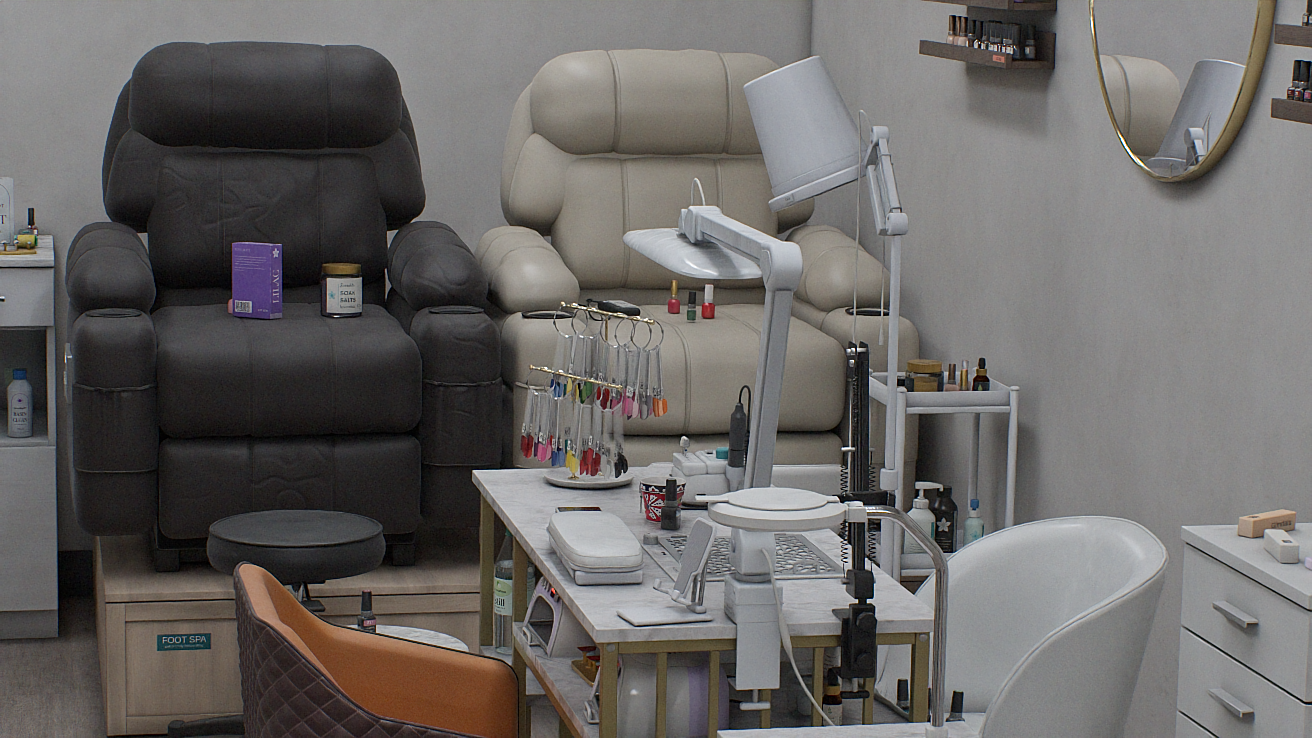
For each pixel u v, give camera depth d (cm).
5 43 719.3
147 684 616.2
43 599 691.9
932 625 389.9
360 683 436.6
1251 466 488.0
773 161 582.8
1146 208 532.5
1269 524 397.0
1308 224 464.9
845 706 409.0
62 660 679.1
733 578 387.6
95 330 609.3
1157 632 529.9
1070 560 457.2
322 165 669.6
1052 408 583.1
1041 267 588.4
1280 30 449.8
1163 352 525.4
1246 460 489.9
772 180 585.7
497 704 441.9
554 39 746.2
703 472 458.7
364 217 671.1
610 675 383.7
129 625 613.5
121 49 725.0
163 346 613.9
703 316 663.5
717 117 683.9
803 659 416.7
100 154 727.8
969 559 465.2
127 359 609.9
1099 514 558.1
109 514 614.0
